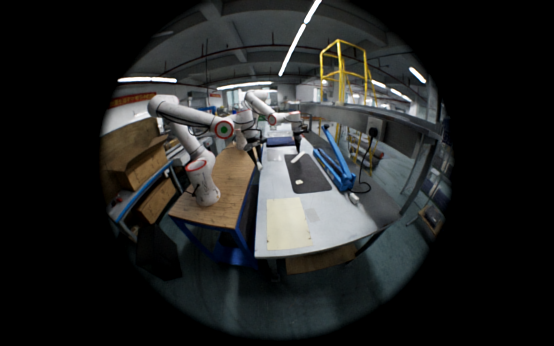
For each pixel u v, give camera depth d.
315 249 0.354
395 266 0.526
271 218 0.494
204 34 1.555
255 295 0.600
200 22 0.847
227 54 3.233
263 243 0.389
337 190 0.633
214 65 3.479
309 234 0.414
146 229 0.590
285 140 1.361
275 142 1.316
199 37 1.603
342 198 0.573
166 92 3.349
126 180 0.596
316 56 3.563
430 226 0.485
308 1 0.763
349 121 0.608
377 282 0.483
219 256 0.799
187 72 3.384
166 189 1.226
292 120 0.841
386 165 2.369
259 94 0.989
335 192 0.620
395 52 1.051
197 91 5.544
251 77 6.359
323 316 0.370
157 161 1.070
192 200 0.579
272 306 0.511
